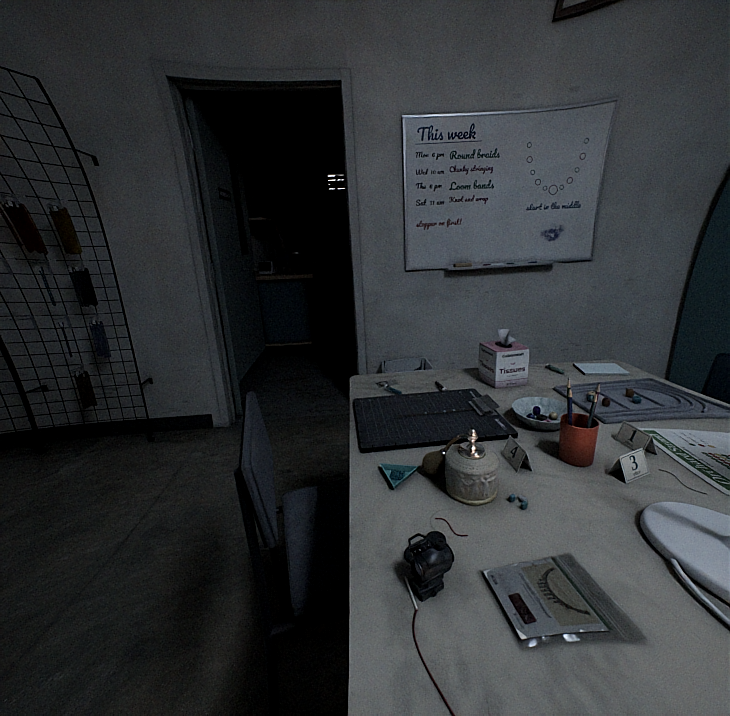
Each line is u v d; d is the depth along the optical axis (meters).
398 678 0.447
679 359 2.619
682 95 2.294
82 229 2.275
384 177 2.291
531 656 0.467
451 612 0.510
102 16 2.057
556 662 0.466
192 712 1.139
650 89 2.270
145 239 2.305
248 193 3.934
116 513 1.864
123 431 2.621
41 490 2.119
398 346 2.580
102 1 2.048
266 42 2.085
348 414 2.737
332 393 3.122
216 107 3.122
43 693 1.284
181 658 1.242
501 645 0.475
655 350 2.699
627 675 0.468
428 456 0.782
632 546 0.610
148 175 2.216
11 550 1.775
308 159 6.530
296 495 1.177
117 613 1.406
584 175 2.345
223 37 2.074
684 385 2.602
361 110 2.189
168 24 2.060
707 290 2.432
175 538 1.675
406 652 0.468
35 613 1.490
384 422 0.997
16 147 2.175
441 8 2.097
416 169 2.278
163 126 2.157
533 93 2.222
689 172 2.399
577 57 2.199
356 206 2.314
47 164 2.191
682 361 2.600
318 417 2.716
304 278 3.825
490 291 2.516
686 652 0.499
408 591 0.540
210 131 2.497
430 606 0.518
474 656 0.464
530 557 0.587
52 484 2.154
